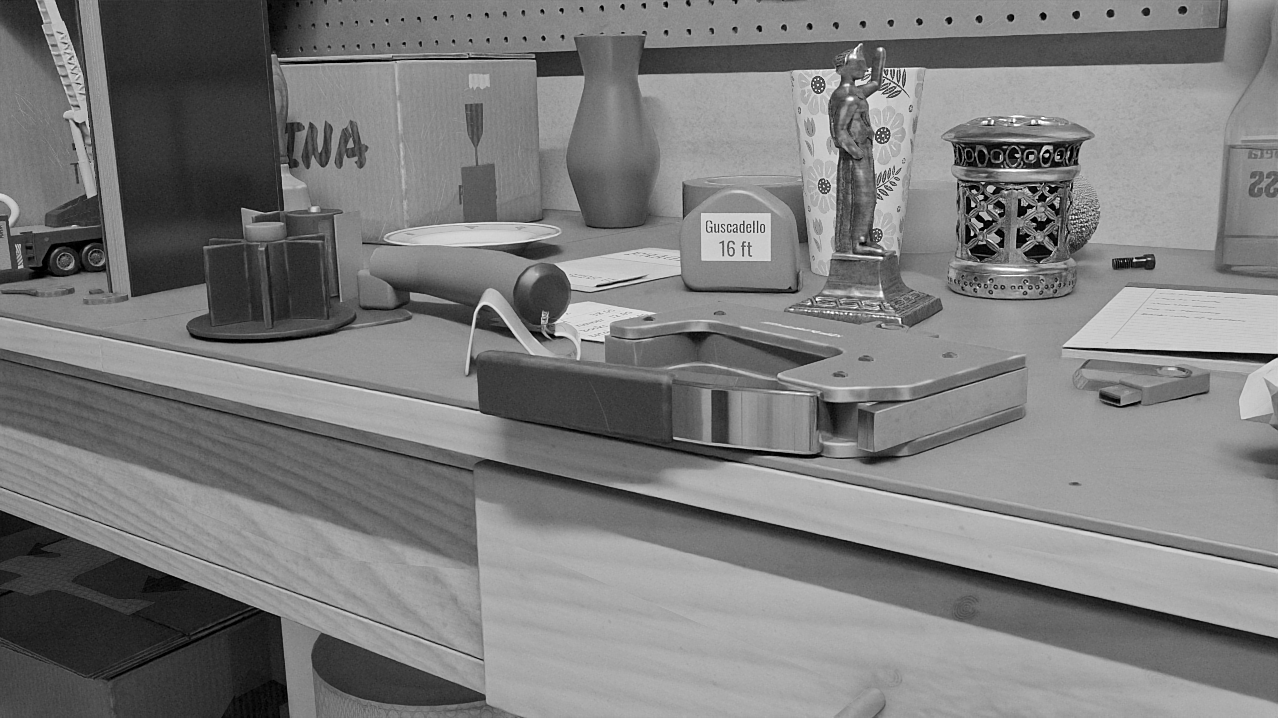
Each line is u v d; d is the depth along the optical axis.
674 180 1.228
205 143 0.880
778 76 1.137
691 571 0.512
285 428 0.694
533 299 0.651
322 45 1.465
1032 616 0.425
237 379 0.660
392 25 1.389
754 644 0.500
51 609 1.270
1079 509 0.403
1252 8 0.896
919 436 0.463
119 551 0.831
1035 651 0.427
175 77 0.853
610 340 0.580
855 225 0.704
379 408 0.595
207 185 0.885
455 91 1.093
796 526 0.463
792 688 0.492
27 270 0.973
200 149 0.876
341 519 0.678
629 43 1.113
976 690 0.444
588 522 0.542
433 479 0.627
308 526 0.698
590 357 0.633
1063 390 0.549
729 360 0.577
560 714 0.575
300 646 1.172
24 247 0.913
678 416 0.479
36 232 0.919
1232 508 0.401
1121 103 0.962
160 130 0.847
